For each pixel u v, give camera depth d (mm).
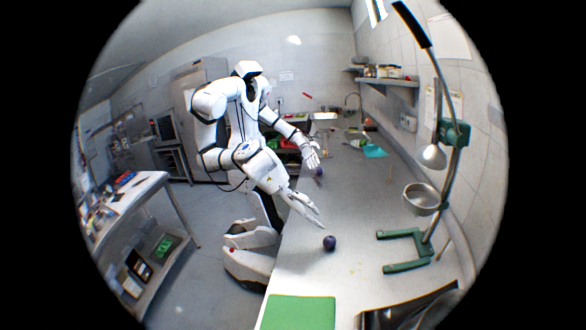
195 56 2560
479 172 327
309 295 419
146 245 1337
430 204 379
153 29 1269
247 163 517
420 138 823
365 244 558
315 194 871
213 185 2865
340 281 446
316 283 454
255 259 1120
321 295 413
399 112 1102
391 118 1287
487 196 263
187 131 2462
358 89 2435
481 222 272
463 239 354
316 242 606
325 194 861
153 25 1157
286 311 367
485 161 289
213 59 2186
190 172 2968
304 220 718
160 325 643
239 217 2105
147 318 632
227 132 2569
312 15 2033
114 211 782
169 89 2909
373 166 1046
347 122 2239
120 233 1680
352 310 347
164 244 1384
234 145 838
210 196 2571
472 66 246
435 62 203
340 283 440
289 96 2672
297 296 410
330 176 1005
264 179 504
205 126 632
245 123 812
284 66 2476
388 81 773
